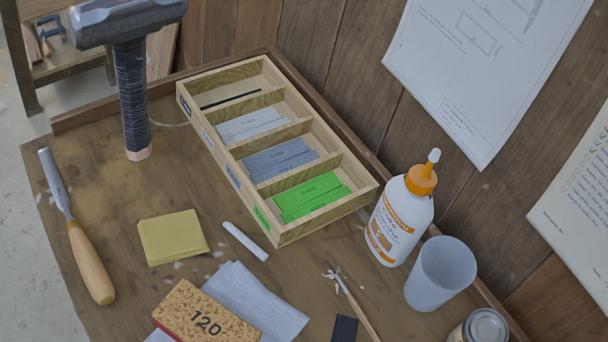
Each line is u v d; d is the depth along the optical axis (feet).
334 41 2.541
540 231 1.787
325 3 2.476
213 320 1.730
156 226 2.005
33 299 4.180
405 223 1.868
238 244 2.065
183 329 1.685
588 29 1.348
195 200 2.167
